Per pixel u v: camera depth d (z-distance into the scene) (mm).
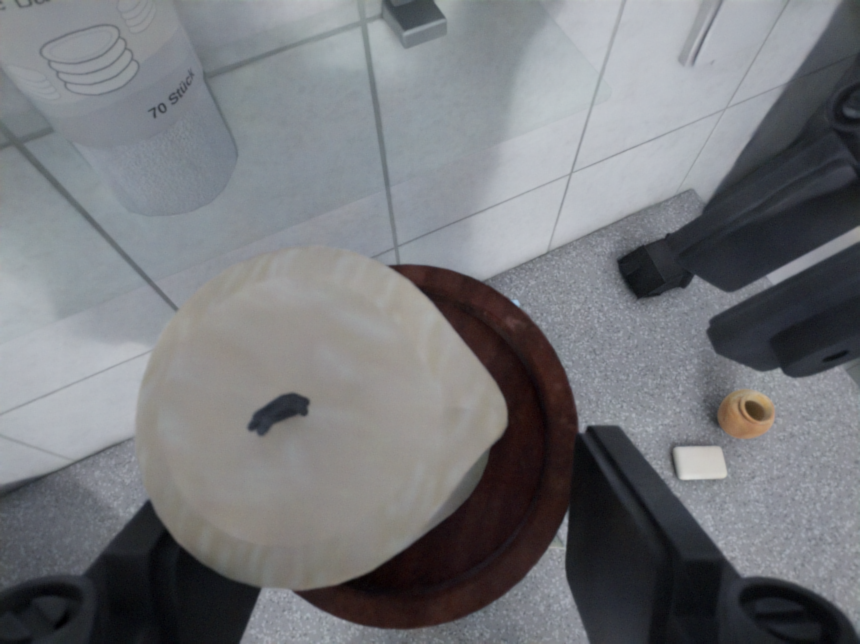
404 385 66
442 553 114
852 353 121
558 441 111
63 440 585
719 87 593
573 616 565
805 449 631
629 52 478
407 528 60
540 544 107
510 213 614
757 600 65
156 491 64
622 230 751
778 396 656
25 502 614
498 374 121
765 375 667
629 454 90
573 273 725
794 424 642
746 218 125
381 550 60
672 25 474
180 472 64
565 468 109
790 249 139
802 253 141
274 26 317
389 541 60
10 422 516
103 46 180
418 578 113
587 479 95
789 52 598
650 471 85
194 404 66
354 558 60
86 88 189
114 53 184
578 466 101
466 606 106
